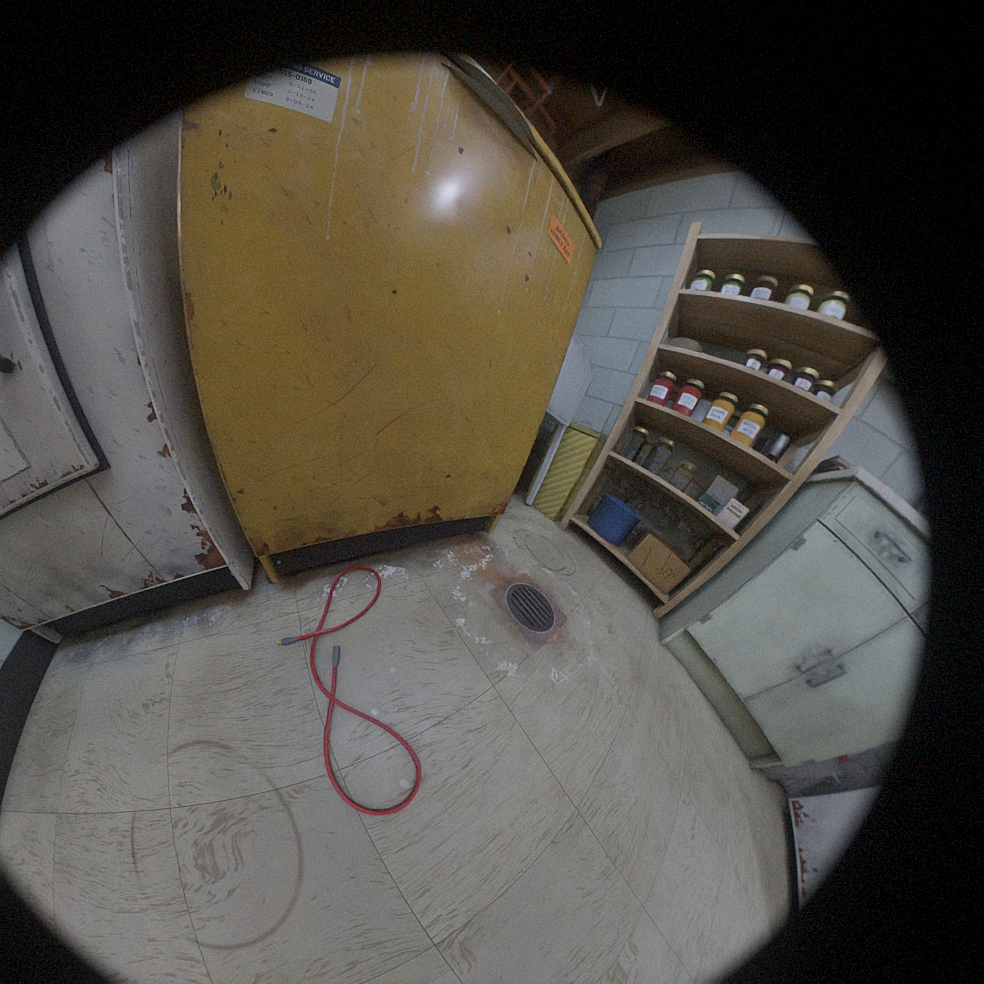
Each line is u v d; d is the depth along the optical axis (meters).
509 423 0.339
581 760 0.202
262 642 0.298
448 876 0.088
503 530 0.755
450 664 0.341
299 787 0.154
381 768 0.199
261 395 0.146
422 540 0.541
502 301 0.143
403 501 0.376
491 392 0.271
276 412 0.170
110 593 0.131
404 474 0.333
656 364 0.273
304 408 0.184
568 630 0.431
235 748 0.162
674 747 0.166
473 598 0.468
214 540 0.227
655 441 0.453
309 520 0.305
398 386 0.215
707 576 0.319
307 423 0.200
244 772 0.143
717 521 0.263
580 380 0.485
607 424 0.684
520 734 0.250
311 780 0.166
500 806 0.163
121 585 0.144
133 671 0.153
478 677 0.327
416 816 0.153
